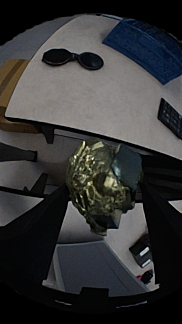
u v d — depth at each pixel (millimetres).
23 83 188
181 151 357
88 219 79
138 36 171
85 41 224
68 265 160
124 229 285
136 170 75
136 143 284
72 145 1038
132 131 279
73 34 209
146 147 295
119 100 264
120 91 265
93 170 70
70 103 227
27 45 753
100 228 78
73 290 101
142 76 291
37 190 423
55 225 74
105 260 184
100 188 66
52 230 70
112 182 61
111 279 131
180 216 50
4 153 301
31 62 186
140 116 287
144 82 293
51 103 214
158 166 1399
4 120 582
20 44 703
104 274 144
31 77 193
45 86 206
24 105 195
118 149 78
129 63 274
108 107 255
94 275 141
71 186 81
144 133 292
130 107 275
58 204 79
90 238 254
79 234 244
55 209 75
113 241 276
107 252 209
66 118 226
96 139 81
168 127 319
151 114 301
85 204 75
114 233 275
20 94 189
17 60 398
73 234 239
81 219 245
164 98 323
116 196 64
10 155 359
